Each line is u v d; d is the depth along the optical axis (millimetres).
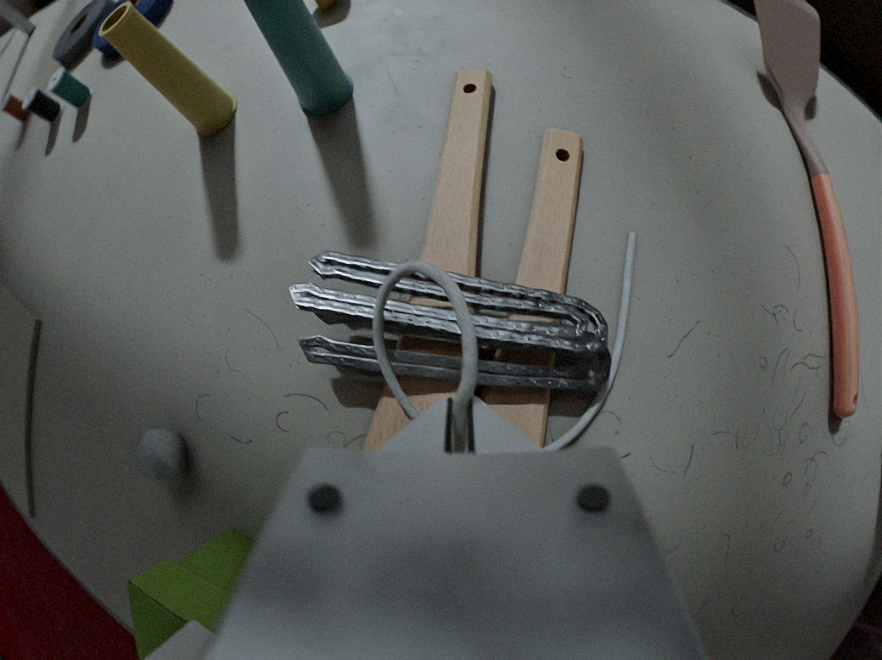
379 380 216
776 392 191
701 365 200
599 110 222
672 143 216
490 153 225
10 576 1023
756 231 204
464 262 204
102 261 245
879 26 262
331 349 191
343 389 217
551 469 67
